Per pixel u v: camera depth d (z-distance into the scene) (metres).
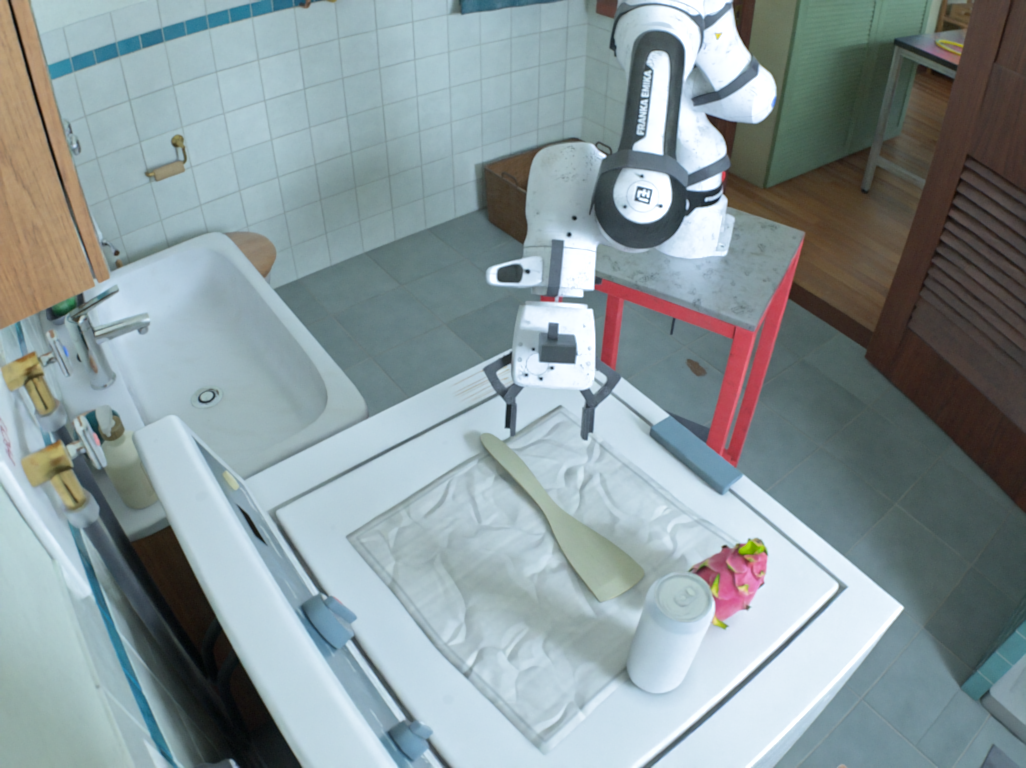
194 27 2.076
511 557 0.884
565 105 3.259
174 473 0.771
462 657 0.787
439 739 0.717
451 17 2.642
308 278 2.915
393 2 2.460
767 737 0.718
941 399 2.280
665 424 1.026
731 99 1.164
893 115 3.991
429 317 2.729
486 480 0.971
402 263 2.989
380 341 2.628
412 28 2.573
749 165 3.521
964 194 1.959
